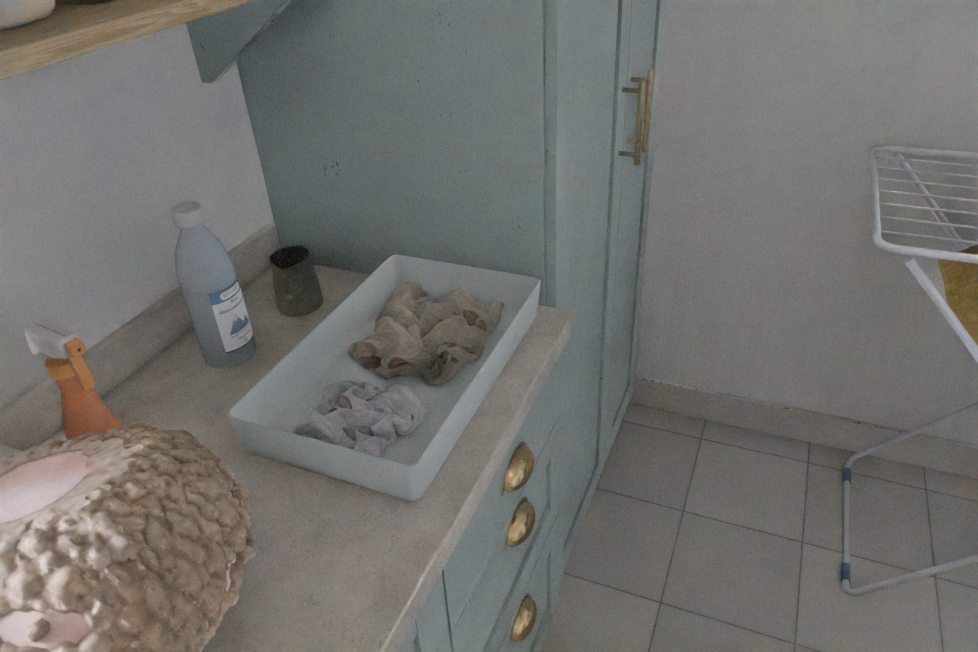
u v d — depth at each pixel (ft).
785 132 5.634
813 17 5.148
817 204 5.834
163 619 1.837
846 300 6.169
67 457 2.074
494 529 3.477
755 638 5.381
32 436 3.161
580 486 5.843
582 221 4.360
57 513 1.846
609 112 4.499
